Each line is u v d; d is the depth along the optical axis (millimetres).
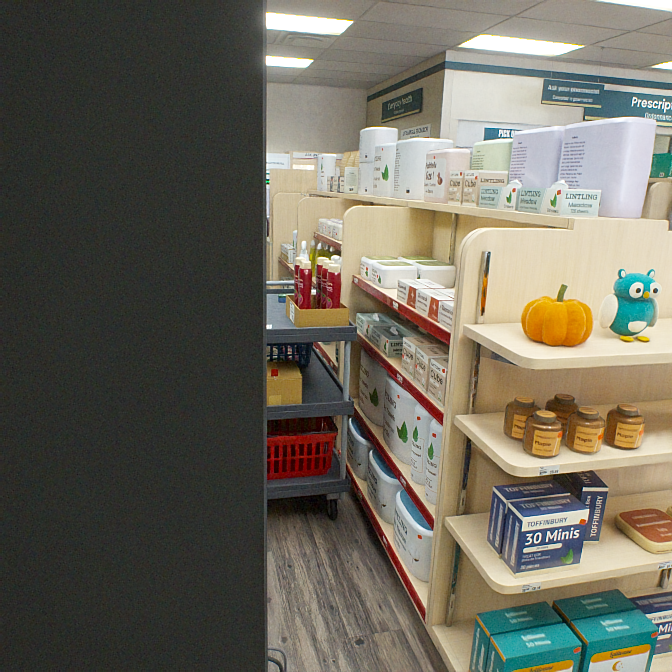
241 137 121
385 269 2284
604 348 1273
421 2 4569
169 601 148
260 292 131
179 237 124
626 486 1761
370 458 2368
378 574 2143
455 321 1496
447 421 1565
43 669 146
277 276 4978
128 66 113
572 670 1430
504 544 1397
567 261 1499
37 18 108
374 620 1913
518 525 1332
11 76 110
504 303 1487
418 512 1974
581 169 1681
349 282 2635
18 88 110
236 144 121
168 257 125
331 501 2453
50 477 133
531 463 1266
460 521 1584
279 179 4808
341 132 8977
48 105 112
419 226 2643
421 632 1867
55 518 135
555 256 1486
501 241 1438
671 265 1581
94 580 142
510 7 4609
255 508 145
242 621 154
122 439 134
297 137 8841
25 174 115
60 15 109
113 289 124
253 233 127
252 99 120
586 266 1516
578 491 1474
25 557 137
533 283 1492
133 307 126
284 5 4766
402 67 7167
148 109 116
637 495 1743
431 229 2661
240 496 144
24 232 118
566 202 1544
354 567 2178
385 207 2581
